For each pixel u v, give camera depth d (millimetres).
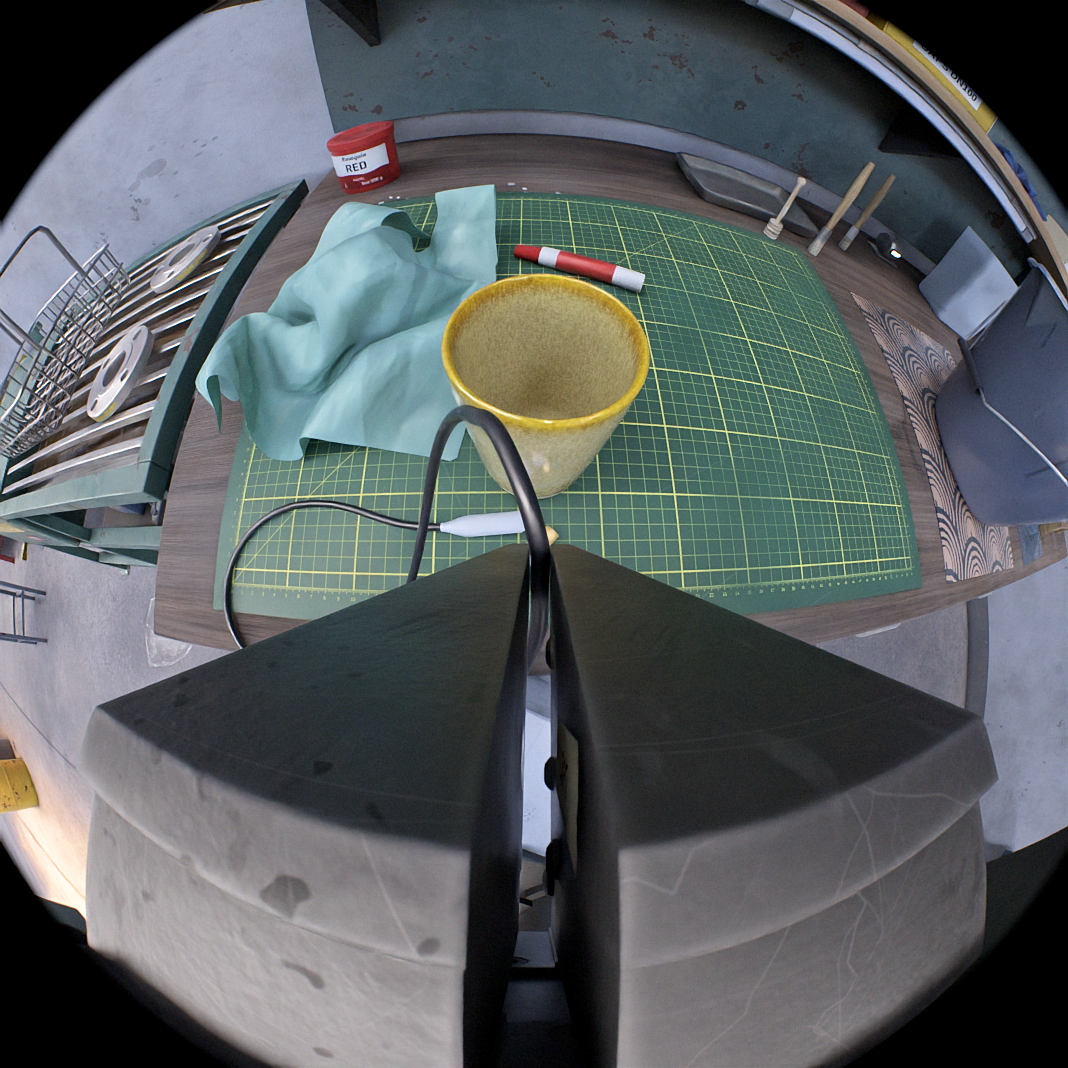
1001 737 667
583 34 178
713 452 252
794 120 240
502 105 309
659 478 244
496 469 190
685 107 285
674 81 240
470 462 239
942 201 213
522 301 157
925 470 275
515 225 303
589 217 313
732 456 252
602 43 192
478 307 146
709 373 269
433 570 223
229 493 225
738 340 281
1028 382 118
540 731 180
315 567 218
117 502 227
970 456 234
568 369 199
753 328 287
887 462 267
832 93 151
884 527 250
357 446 238
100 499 211
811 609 232
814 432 265
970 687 1007
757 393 268
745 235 334
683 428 254
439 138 376
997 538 269
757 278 310
